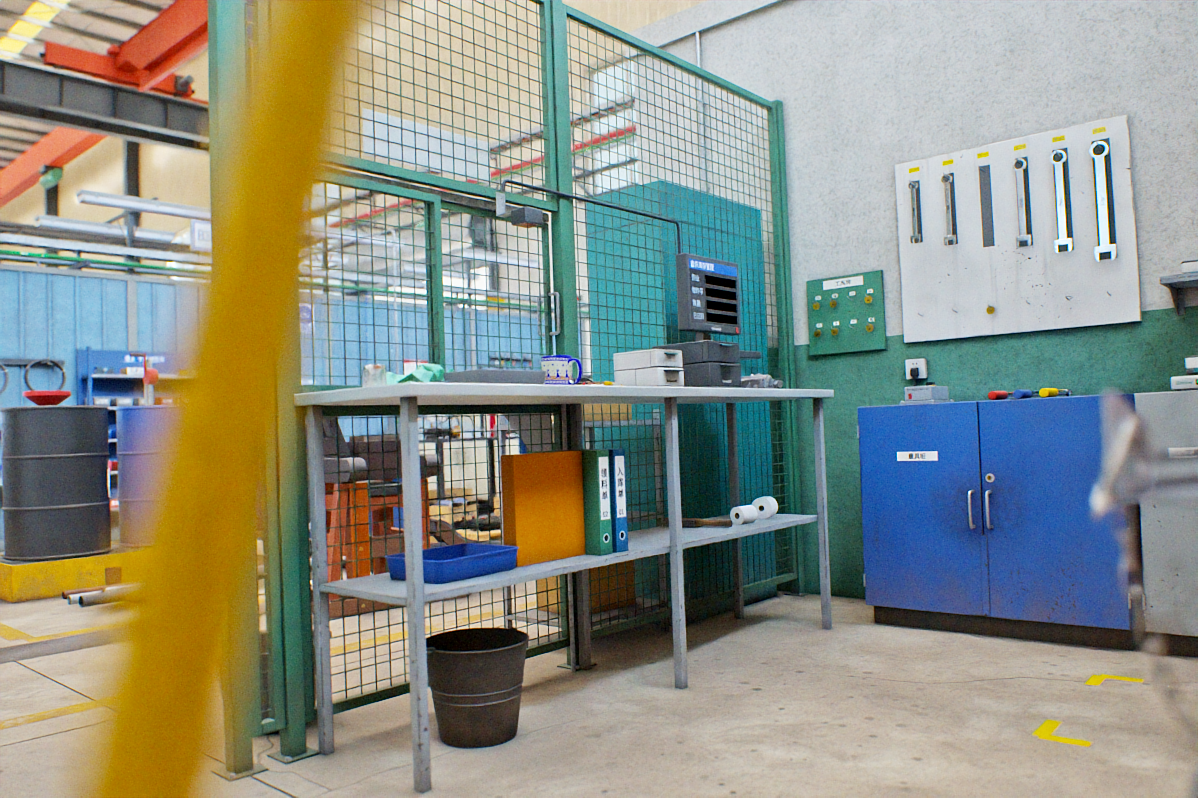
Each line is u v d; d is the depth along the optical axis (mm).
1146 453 768
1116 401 768
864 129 4149
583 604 3121
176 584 185
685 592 3780
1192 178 3284
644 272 3841
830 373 4272
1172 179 3328
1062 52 3579
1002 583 3269
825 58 4277
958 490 3376
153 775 178
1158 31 3350
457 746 2379
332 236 9188
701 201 3898
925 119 3958
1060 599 3137
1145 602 2959
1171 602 2908
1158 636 737
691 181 4799
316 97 211
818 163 4306
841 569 4236
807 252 4348
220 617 189
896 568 3537
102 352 7983
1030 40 3660
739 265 4213
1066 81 3571
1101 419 3050
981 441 3319
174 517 187
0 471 7354
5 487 5118
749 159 4560
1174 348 3330
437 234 2791
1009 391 3731
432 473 4442
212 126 2278
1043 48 3627
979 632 3382
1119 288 3434
